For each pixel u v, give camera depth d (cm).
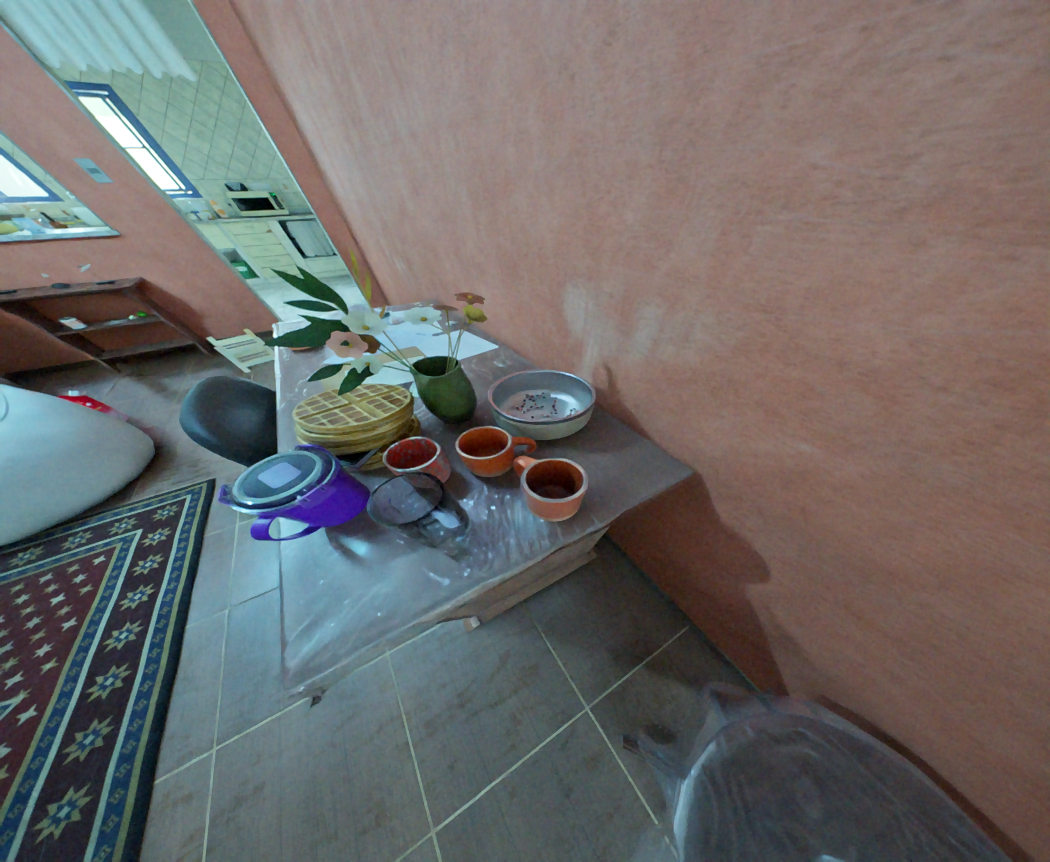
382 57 59.1
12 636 88.2
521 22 32.4
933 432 23.2
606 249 39.4
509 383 57.6
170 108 298.8
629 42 25.7
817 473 32.4
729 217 26.5
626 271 38.7
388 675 80.3
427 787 65.2
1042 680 25.9
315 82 102.4
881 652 38.0
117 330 215.8
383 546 38.1
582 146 34.4
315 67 94.3
